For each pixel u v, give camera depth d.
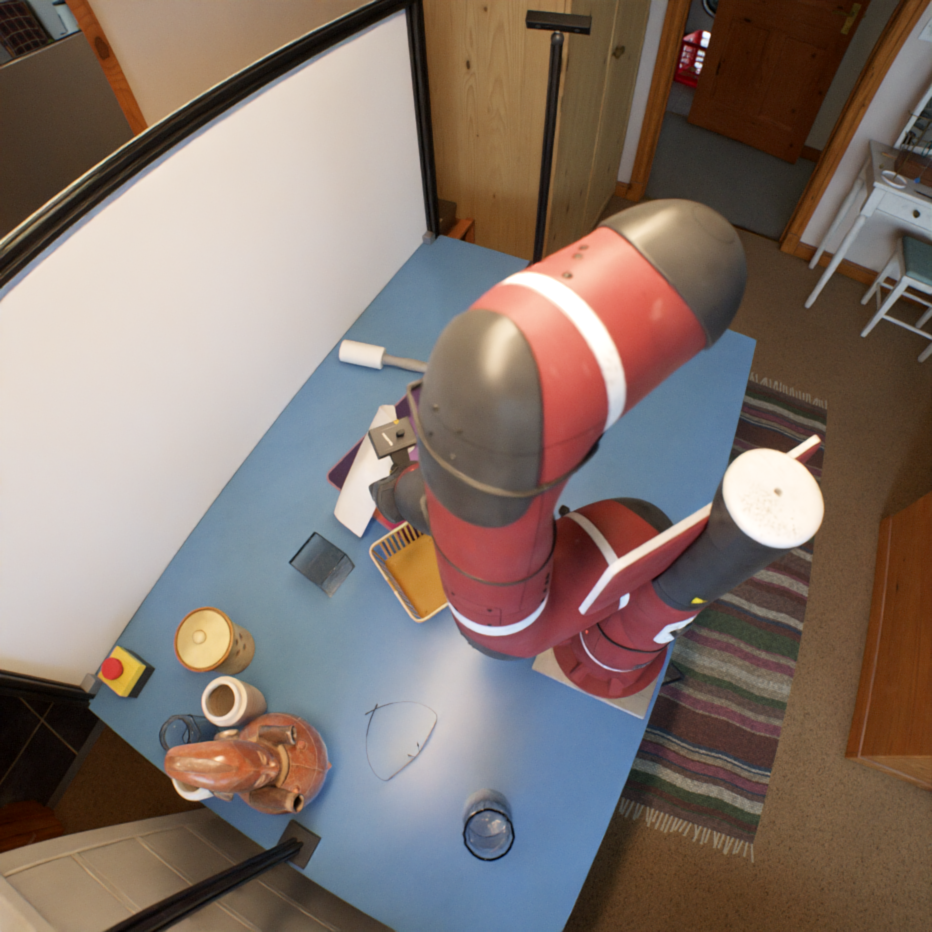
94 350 0.666
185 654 0.784
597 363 0.249
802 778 1.399
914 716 1.209
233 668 0.847
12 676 0.669
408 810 0.773
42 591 0.708
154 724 0.832
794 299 2.435
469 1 1.253
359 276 1.240
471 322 0.247
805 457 0.447
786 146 3.059
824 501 1.876
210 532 1.023
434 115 1.629
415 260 1.421
